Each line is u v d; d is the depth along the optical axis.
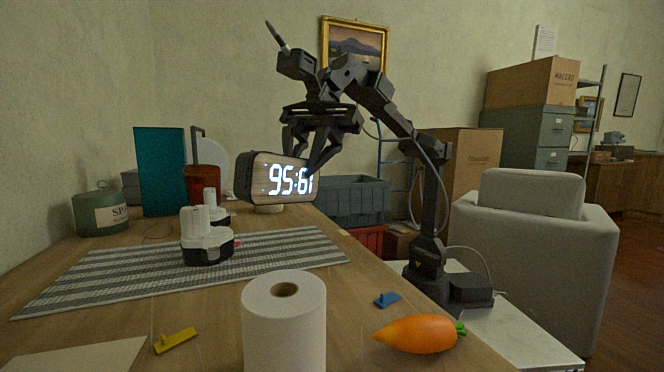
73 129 0.770
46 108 0.660
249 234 0.687
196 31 1.789
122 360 0.299
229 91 1.925
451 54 2.565
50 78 0.681
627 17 3.453
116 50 1.118
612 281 1.912
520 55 2.892
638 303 1.656
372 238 1.792
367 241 1.780
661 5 3.681
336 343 0.328
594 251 1.139
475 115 2.810
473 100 2.764
